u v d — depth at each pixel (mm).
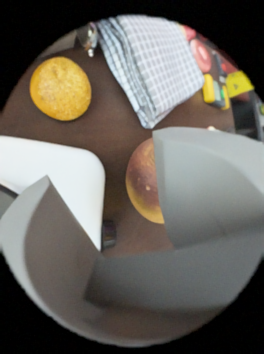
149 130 245
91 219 134
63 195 119
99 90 189
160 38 167
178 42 189
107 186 200
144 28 149
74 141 172
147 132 242
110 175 203
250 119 2043
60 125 161
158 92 175
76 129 173
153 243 257
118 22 137
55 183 115
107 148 199
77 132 174
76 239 55
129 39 142
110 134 201
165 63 179
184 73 207
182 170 50
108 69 195
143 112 215
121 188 214
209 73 390
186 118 310
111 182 204
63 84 130
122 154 214
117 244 212
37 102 131
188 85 214
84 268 52
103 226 148
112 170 204
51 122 155
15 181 96
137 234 235
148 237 249
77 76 139
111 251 206
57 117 147
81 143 177
